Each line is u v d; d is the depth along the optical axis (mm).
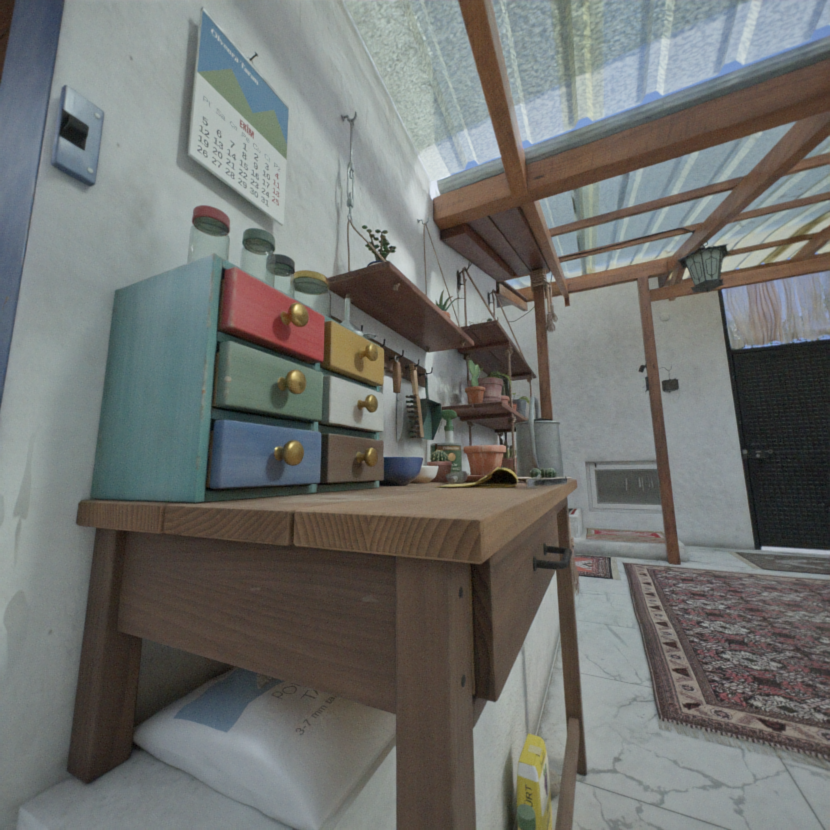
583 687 1469
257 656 348
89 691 429
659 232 2837
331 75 1031
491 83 1113
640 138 1317
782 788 1004
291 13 899
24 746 407
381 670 293
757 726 1231
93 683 428
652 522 4305
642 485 4658
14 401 424
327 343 581
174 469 405
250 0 785
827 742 1159
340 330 601
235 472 409
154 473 419
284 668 333
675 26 1127
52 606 435
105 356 501
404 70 1273
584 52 1220
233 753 402
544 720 1278
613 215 2261
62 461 453
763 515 3926
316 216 924
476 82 1294
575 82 1297
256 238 538
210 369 411
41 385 441
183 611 398
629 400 4570
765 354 4090
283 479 469
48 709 426
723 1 1095
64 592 446
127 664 452
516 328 5298
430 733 259
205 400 403
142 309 475
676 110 1287
